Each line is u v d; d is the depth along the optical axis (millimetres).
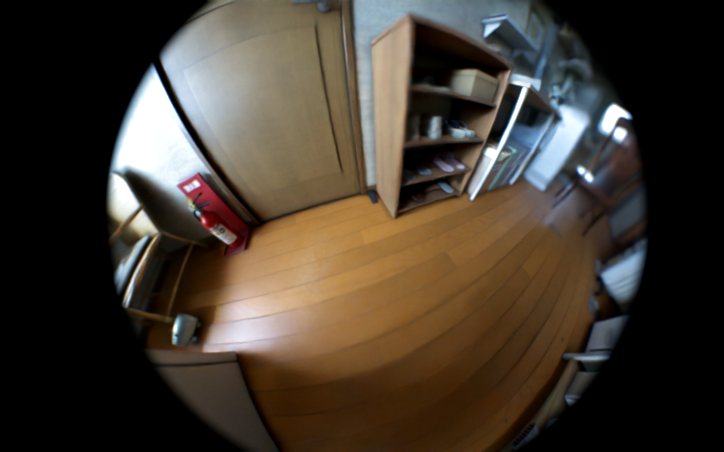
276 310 452
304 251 657
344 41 319
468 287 515
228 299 441
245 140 440
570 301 338
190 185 376
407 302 496
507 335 347
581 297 322
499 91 404
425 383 289
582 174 525
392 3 233
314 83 412
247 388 212
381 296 516
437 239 697
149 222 239
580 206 876
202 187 421
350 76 428
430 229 744
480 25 306
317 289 531
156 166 226
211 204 499
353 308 483
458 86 423
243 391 185
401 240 700
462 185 861
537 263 535
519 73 543
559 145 736
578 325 241
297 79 374
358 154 720
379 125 579
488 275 540
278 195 716
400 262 618
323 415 208
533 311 380
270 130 468
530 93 378
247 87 307
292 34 244
